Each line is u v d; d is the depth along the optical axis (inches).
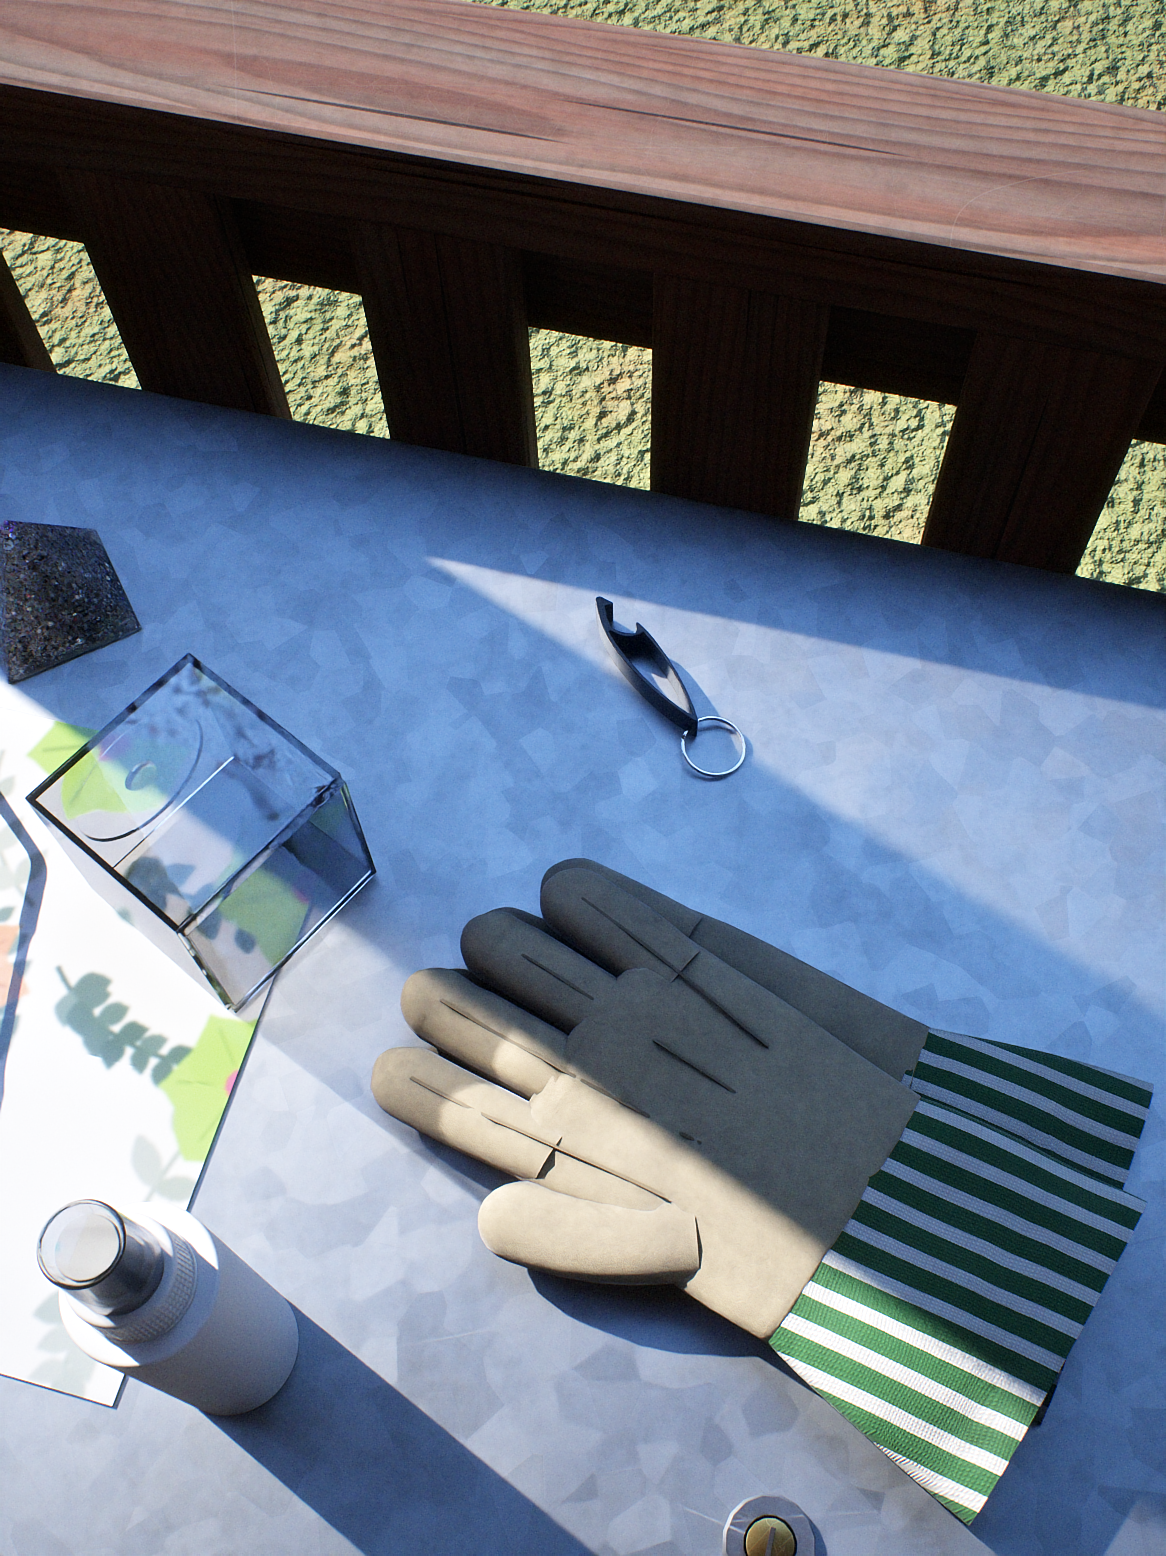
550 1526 19.85
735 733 24.99
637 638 25.36
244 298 27.74
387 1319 21.03
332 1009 23.03
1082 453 25.39
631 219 23.36
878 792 24.46
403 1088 21.57
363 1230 21.57
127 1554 19.81
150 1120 22.29
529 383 28.12
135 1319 15.97
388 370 28.09
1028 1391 19.52
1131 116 23.40
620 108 23.71
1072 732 24.86
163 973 23.30
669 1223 20.56
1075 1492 19.89
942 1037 22.51
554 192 23.30
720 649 25.71
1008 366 24.17
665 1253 20.38
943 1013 22.80
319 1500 20.04
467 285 25.70
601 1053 21.59
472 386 27.87
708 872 23.90
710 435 27.36
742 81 23.92
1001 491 26.67
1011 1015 22.77
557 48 24.35
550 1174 20.94
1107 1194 20.76
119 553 26.85
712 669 25.54
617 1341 20.84
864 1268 20.35
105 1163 22.03
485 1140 21.17
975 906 23.55
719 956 23.01
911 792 24.44
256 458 27.72
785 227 22.74
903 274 22.93
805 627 25.87
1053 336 23.21
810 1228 20.49
